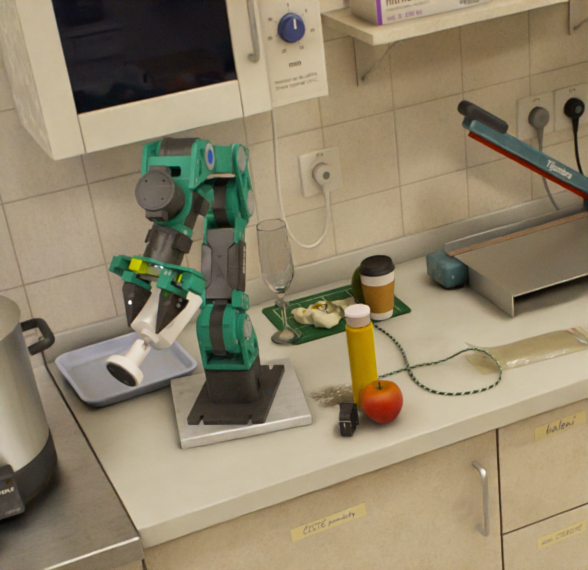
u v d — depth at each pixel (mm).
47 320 2194
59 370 2183
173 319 1695
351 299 2288
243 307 1897
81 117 1796
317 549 1917
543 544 2125
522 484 2041
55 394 2106
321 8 2156
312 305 2249
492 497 2026
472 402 1934
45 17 1717
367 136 2301
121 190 2147
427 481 1951
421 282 2344
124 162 2127
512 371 2006
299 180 2282
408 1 2028
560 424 2017
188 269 1654
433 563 2035
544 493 2072
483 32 2309
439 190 2419
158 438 1941
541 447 2022
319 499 1875
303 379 2059
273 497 1804
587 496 2119
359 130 2289
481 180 2450
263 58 1873
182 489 1805
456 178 2423
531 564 2135
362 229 2384
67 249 2153
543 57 2387
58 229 2130
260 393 1977
